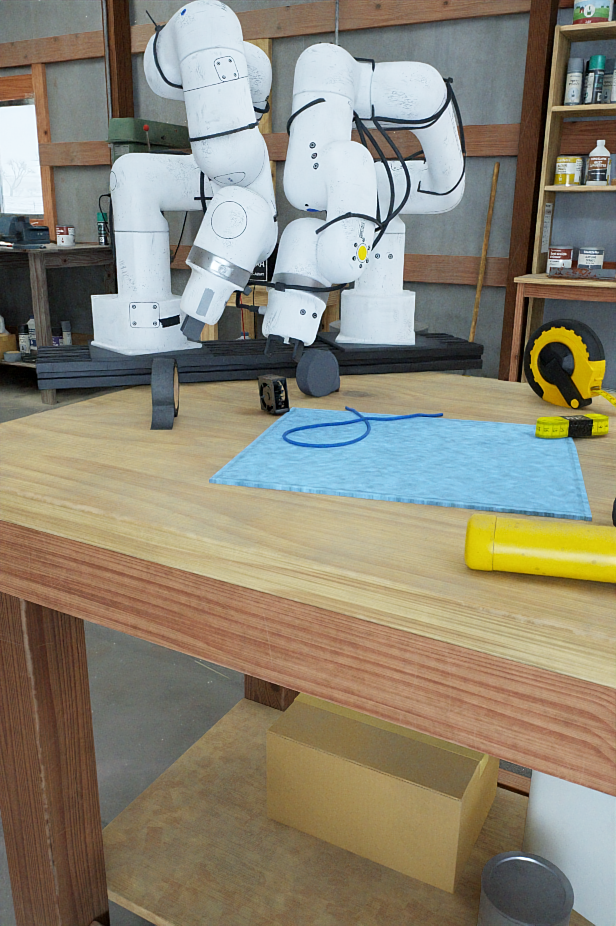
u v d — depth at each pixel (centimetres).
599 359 102.7
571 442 88.1
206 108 88.2
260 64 100.8
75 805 97.0
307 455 82.1
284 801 116.9
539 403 108.1
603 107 320.3
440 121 103.8
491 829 117.9
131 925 125.9
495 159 374.1
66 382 112.6
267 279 420.6
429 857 106.5
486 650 52.4
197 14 87.4
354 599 56.6
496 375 401.8
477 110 372.1
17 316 559.8
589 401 105.0
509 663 53.2
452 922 102.2
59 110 492.8
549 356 106.9
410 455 82.6
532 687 52.8
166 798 123.3
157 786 125.8
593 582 55.3
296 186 98.2
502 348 378.5
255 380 120.4
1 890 132.0
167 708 181.4
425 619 54.1
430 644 55.8
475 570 56.9
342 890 106.9
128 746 168.3
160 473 77.1
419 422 95.8
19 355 477.4
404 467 78.6
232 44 88.6
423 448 85.1
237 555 60.8
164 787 125.6
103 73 469.5
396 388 116.2
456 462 80.5
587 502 69.7
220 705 182.8
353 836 112.2
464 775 106.0
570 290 322.8
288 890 106.7
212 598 65.0
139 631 70.4
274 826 117.9
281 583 59.5
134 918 127.1
